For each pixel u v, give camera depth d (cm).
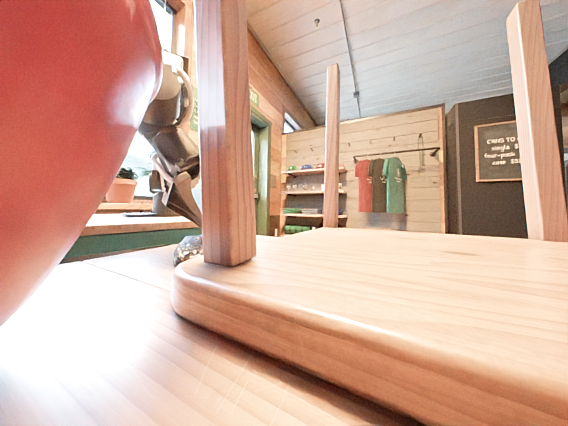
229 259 13.8
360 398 7.2
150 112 24.2
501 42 265.4
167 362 8.7
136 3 6.9
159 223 38.3
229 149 14.1
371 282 11.4
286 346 8.4
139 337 10.4
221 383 7.7
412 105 426.2
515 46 34.8
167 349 9.5
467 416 5.6
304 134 310.4
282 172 293.6
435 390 6.0
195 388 7.5
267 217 285.1
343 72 328.7
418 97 397.7
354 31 252.7
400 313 8.0
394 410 6.5
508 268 14.7
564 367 5.4
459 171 200.9
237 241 14.2
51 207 6.2
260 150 293.8
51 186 5.8
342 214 266.0
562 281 12.1
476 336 6.6
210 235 14.7
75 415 6.5
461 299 9.4
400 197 225.2
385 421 6.4
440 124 232.7
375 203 217.8
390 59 298.5
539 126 31.2
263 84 279.9
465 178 198.6
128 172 110.4
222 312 10.2
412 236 32.0
